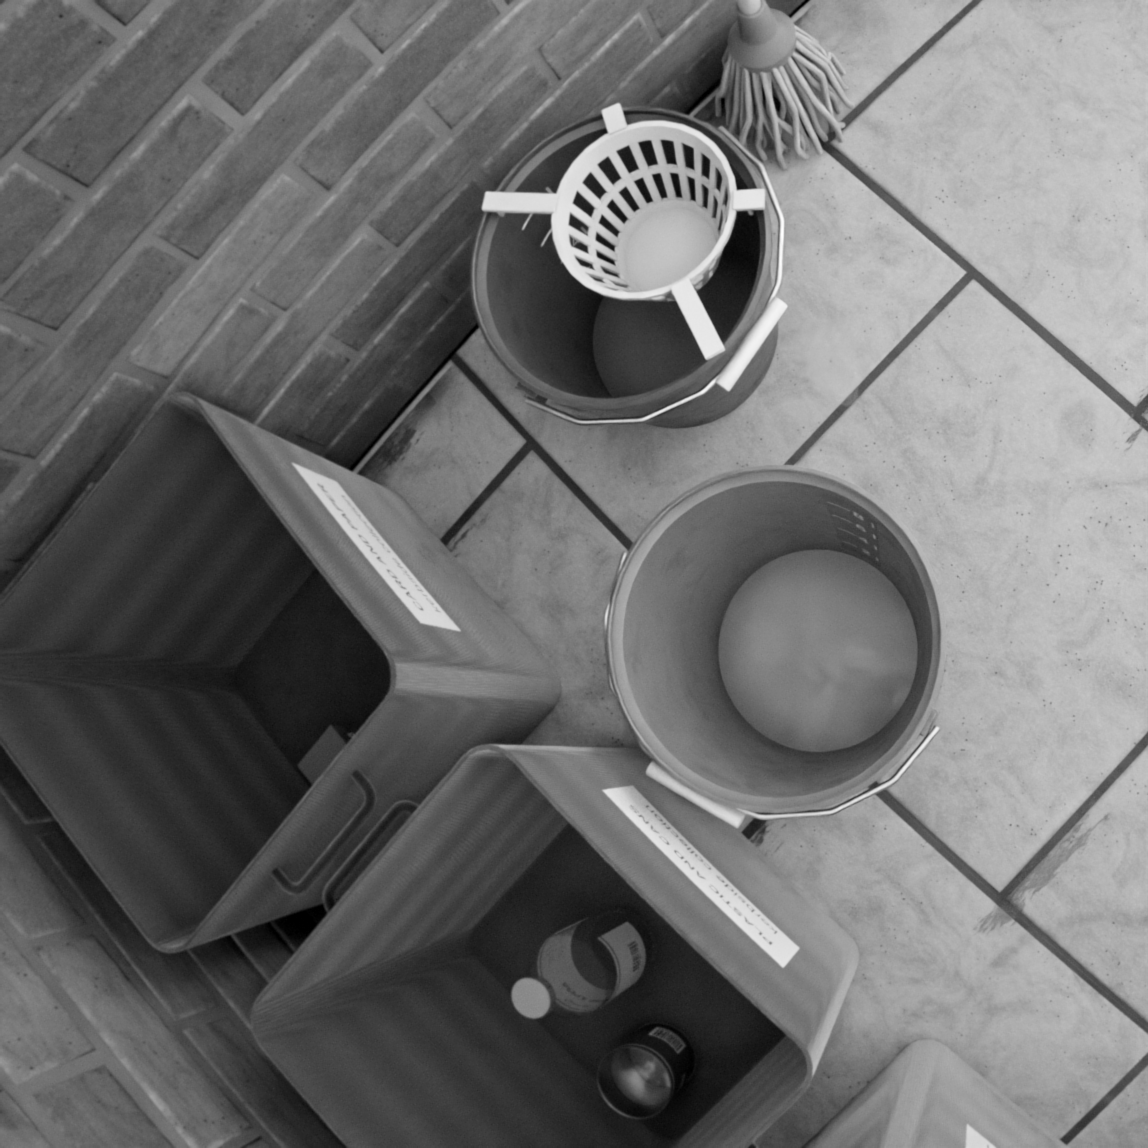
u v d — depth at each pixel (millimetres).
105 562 943
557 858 1222
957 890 1229
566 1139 1026
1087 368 1332
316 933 814
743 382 1247
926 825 1241
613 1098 1085
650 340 1330
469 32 981
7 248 701
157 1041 807
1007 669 1271
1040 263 1353
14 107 642
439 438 1316
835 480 1042
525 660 1186
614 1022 1188
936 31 1408
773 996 848
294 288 1015
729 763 1091
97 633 991
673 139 1115
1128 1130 1178
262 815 1095
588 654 1272
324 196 971
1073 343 1336
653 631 1098
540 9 1037
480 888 1118
